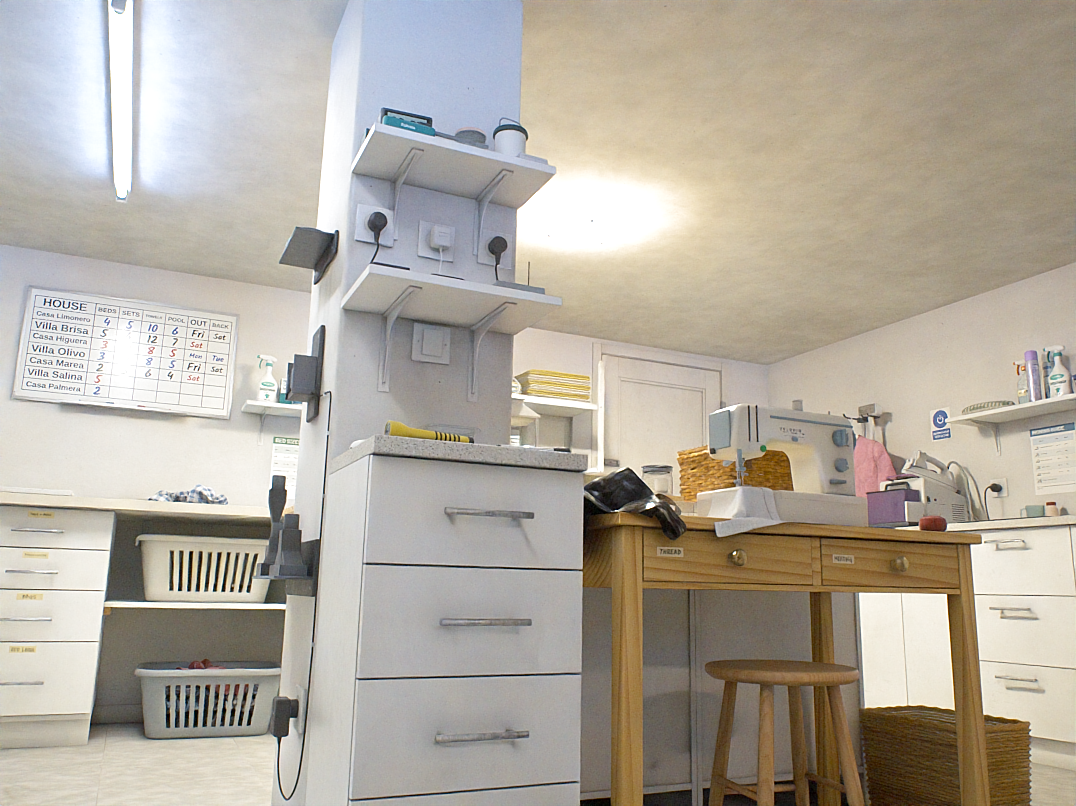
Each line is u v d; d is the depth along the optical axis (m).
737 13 2.192
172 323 4.054
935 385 4.375
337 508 1.622
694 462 2.718
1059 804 2.558
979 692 1.940
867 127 2.716
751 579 1.727
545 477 1.558
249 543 3.573
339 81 2.151
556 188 3.180
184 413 3.950
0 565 3.093
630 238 3.619
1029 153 2.850
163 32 2.313
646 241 3.646
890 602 3.835
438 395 1.868
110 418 3.879
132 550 3.822
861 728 2.335
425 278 1.642
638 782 1.539
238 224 3.556
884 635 3.845
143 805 2.343
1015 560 3.311
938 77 2.443
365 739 1.342
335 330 1.834
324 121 2.749
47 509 3.189
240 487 4.067
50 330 3.825
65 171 3.117
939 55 2.343
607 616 2.234
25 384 3.745
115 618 3.745
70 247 3.836
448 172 1.863
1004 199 3.185
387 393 1.819
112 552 3.698
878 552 1.886
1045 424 3.812
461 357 1.907
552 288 4.243
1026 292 3.966
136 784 2.581
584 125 2.742
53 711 3.082
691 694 2.290
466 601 1.452
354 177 1.876
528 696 1.469
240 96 2.615
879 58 2.363
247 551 3.587
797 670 1.788
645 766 2.203
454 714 1.409
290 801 1.733
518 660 1.473
